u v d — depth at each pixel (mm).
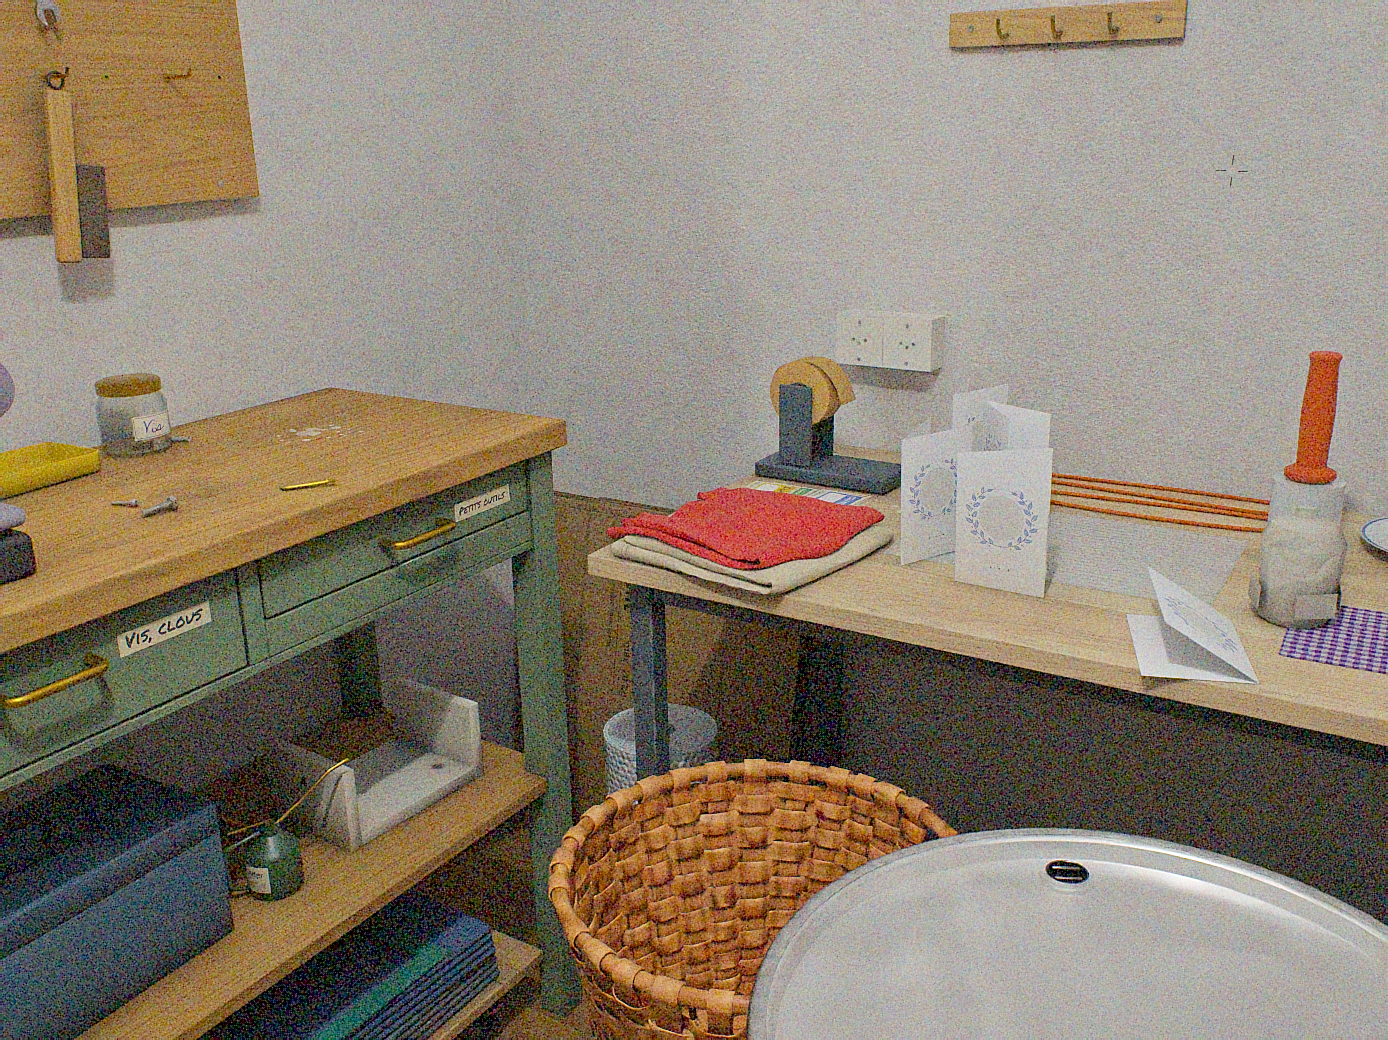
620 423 2204
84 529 1261
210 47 1612
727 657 2113
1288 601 1247
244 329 1753
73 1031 1290
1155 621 1282
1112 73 1622
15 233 1467
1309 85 1508
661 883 1412
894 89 1781
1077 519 1595
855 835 1406
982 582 1385
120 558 1176
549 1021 1888
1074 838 994
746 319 2011
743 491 1646
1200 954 885
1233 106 1558
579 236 2143
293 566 1331
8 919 1212
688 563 1443
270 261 1772
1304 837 1755
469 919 1769
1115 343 1712
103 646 1157
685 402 2118
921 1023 826
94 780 1461
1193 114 1584
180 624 1223
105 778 1464
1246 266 1598
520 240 2207
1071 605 1329
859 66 1799
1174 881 967
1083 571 1422
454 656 2225
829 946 903
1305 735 1152
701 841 1428
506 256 2183
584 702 2282
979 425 1639
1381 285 1524
